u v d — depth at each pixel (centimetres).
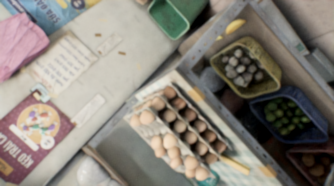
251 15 98.5
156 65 138.3
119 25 135.7
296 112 111.8
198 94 74.0
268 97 110.9
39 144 105.2
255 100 118.0
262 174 81.0
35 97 109.2
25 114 106.1
